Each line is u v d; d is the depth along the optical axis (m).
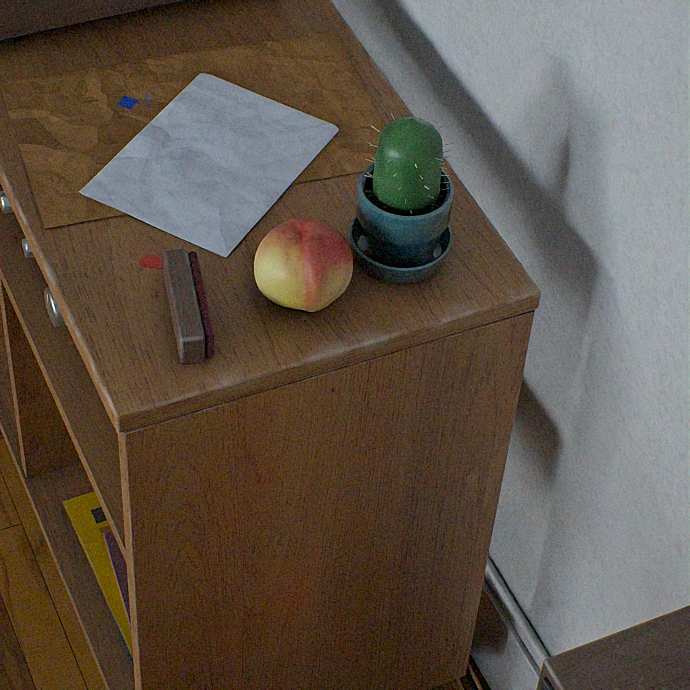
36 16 1.692
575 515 1.778
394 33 1.871
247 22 1.775
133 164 1.610
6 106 1.663
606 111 1.490
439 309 1.506
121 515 1.633
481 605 2.053
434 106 1.826
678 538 1.582
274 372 1.449
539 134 1.619
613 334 1.591
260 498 1.568
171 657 1.693
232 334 1.472
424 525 1.720
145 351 1.454
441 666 1.946
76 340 1.473
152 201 1.577
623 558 1.701
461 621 1.892
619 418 1.626
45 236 1.543
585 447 1.712
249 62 1.728
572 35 1.509
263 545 1.623
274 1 1.802
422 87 1.841
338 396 1.510
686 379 1.488
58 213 1.561
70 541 2.064
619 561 1.711
